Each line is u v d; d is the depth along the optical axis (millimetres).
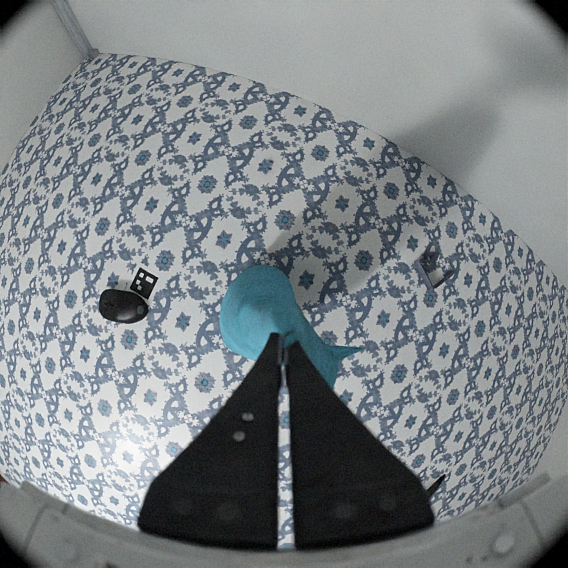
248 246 506
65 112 502
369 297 514
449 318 524
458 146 445
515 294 545
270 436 65
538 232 489
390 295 518
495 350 528
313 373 92
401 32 276
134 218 495
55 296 468
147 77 524
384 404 499
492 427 513
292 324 129
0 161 447
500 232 555
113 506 432
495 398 519
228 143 521
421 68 326
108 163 500
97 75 517
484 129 364
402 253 527
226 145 520
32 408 437
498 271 545
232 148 520
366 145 542
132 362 473
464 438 505
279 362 101
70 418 447
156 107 518
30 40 278
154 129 513
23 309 457
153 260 492
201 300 492
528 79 208
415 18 237
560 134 241
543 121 251
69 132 499
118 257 487
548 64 154
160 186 504
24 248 469
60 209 484
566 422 491
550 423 530
